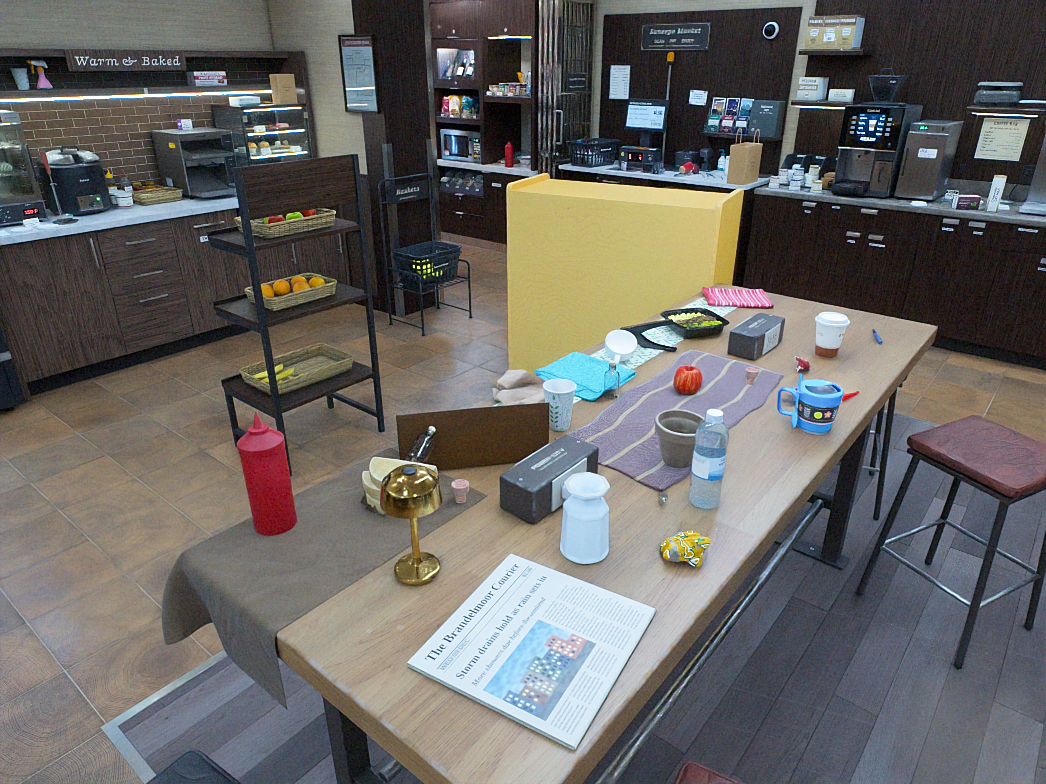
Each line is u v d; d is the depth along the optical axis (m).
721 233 2.735
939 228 4.351
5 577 2.568
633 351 2.013
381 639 1.075
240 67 4.923
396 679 1.006
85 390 4.017
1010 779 1.854
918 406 3.853
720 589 1.182
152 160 4.639
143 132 4.552
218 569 1.219
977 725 2.005
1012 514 2.938
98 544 2.744
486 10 6.063
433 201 5.019
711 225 2.698
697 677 2.159
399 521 1.348
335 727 1.517
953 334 4.495
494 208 6.744
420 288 4.682
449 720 0.944
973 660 2.222
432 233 5.187
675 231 2.772
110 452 3.385
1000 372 4.275
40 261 3.758
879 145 4.492
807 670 2.184
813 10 4.983
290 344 4.671
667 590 1.176
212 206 4.375
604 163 6.017
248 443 1.233
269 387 3.243
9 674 2.164
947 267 4.393
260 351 4.558
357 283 5.354
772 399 1.839
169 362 4.390
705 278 2.787
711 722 2.012
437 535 1.310
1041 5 4.192
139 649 2.256
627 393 1.862
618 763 1.613
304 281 3.221
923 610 2.425
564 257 3.043
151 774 1.861
